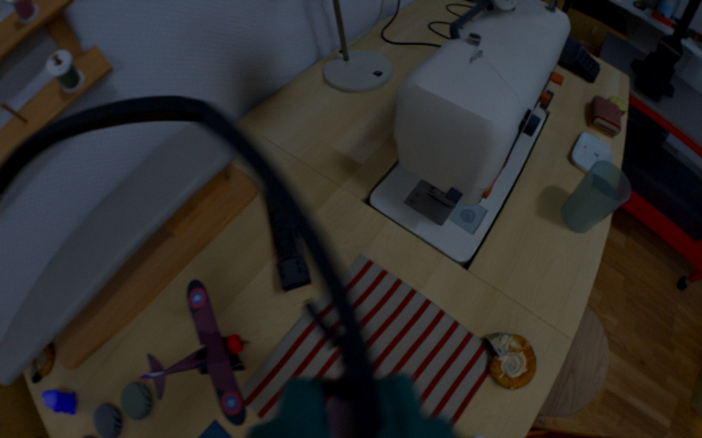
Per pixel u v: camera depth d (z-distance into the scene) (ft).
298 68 2.048
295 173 1.569
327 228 1.397
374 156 1.601
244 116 1.830
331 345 0.251
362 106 1.810
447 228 1.365
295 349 1.122
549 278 1.204
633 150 3.304
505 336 1.041
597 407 2.624
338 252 1.333
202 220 1.398
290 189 0.193
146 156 1.454
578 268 1.212
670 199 2.901
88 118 0.206
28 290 1.095
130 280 1.244
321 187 1.515
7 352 0.746
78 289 0.910
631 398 2.574
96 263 0.967
